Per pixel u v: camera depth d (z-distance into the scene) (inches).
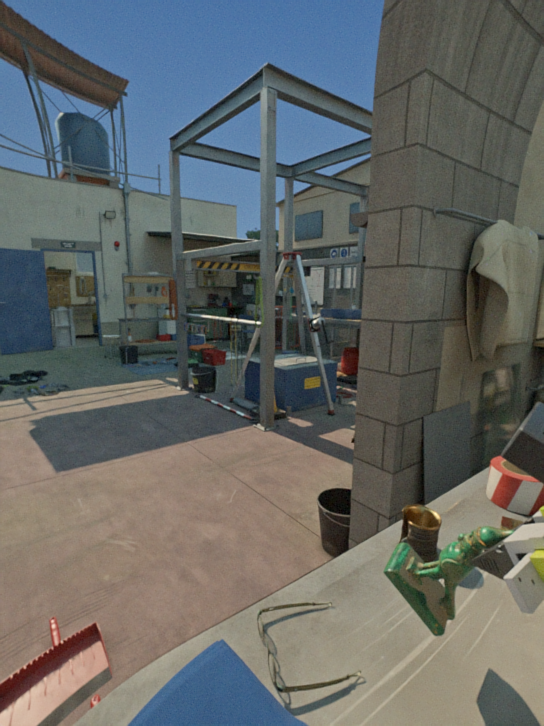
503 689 16.50
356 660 16.93
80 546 78.27
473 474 79.73
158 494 99.35
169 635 58.05
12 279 300.67
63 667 54.12
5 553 76.10
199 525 86.41
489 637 18.33
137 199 353.80
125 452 124.74
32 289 312.19
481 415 76.83
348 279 296.55
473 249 62.10
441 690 16.04
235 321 155.66
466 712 15.58
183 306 196.20
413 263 53.97
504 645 18.08
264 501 96.41
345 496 82.76
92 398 185.86
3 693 52.81
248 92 131.92
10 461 116.41
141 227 360.62
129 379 225.92
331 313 210.86
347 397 191.37
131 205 351.60
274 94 122.95
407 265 53.85
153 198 362.36
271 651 17.34
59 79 340.85
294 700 15.35
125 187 339.71
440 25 48.33
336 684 15.93
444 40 49.36
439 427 65.90
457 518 27.92
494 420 81.45
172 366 265.42
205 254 166.57
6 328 302.80
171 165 180.85
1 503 93.51
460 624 18.86
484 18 52.96
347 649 17.45
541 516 13.62
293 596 20.66
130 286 361.87
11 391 196.33
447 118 53.07
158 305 383.55
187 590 67.29
